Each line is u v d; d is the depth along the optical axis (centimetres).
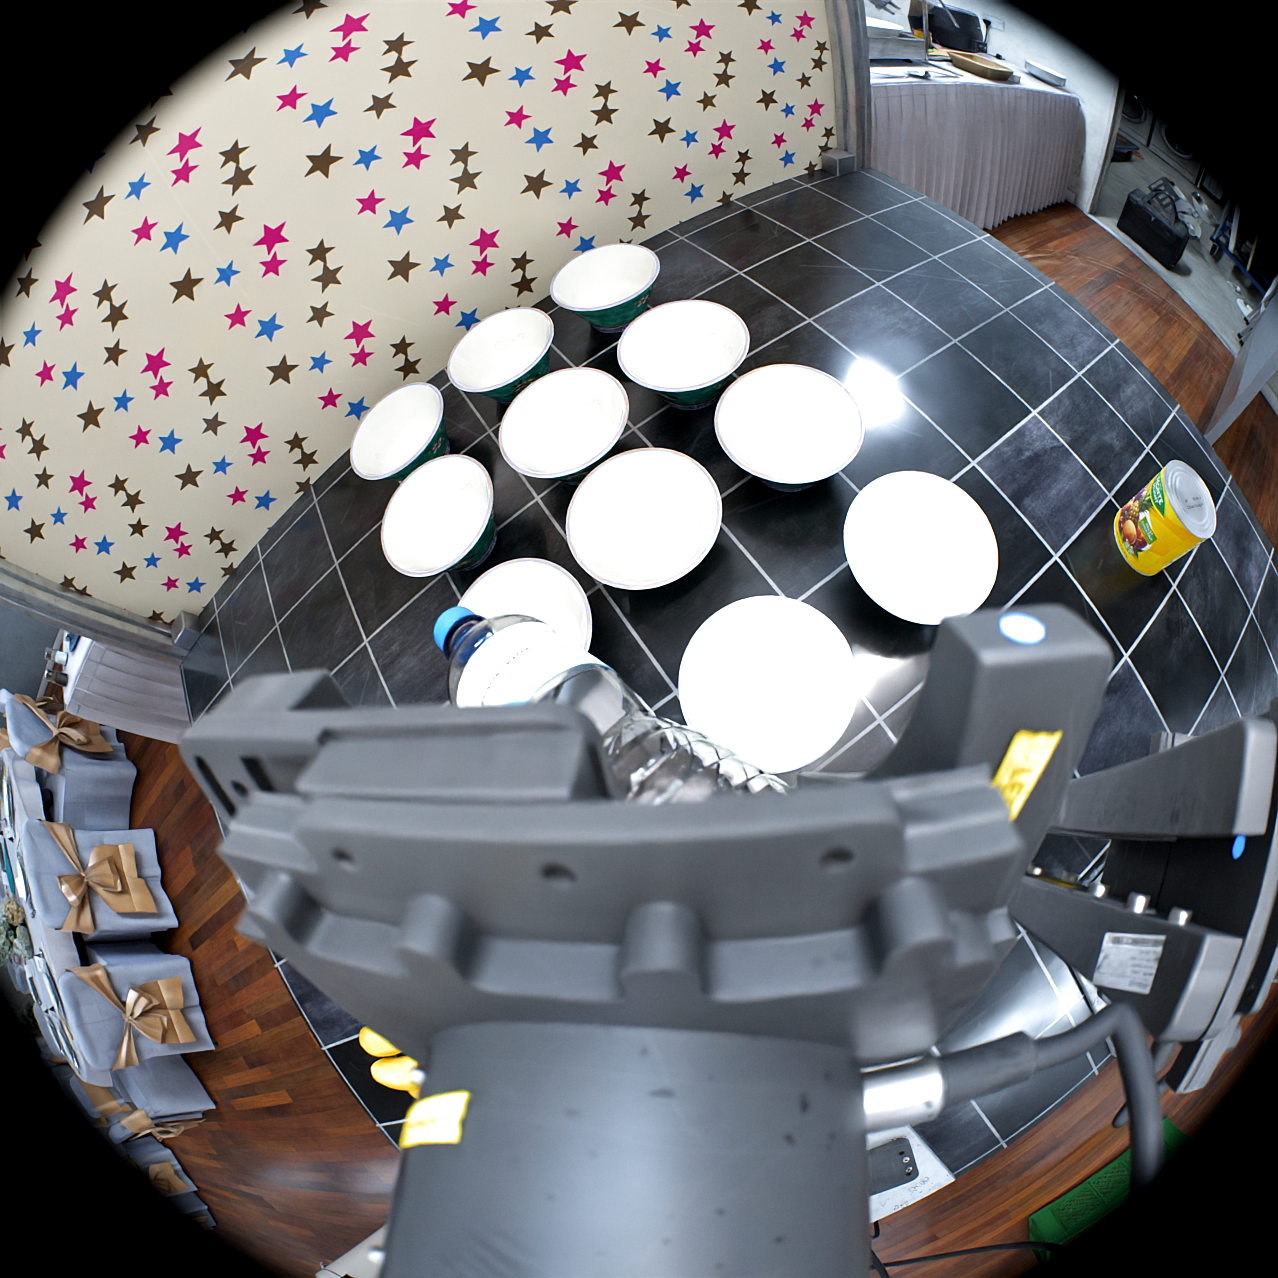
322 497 59.1
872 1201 26.8
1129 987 5.4
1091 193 113.5
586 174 45.2
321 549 56.9
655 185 50.7
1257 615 30.8
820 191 55.5
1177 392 104.7
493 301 55.2
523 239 49.6
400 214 38.3
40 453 24.7
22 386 17.3
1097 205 122.1
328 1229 92.2
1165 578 35.7
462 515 51.3
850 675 35.2
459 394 57.5
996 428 43.0
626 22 26.1
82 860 105.7
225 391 41.3
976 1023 31.8
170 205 19.1
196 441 42.9
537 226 48.9
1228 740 5.1
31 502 26.8
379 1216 94.8
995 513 41.4
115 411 31.2
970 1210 63.8
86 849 110.3
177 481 44.4
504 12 20.2
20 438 20.7
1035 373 43.2
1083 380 41.7
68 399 24.5
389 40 18.0
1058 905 8.6
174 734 117.1
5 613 158.3
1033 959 32.0
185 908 140.9
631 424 51.0
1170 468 28.6
